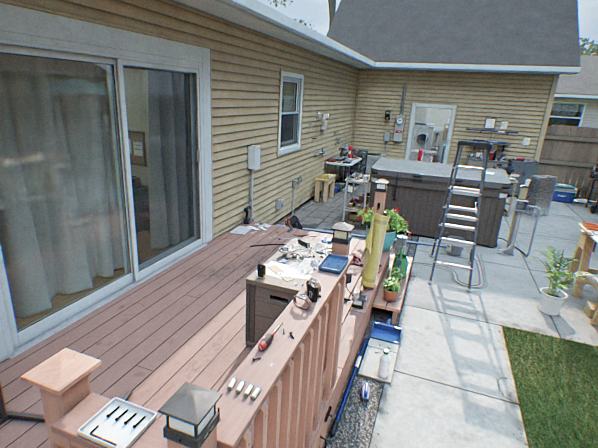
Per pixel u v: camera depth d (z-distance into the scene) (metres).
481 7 10.559
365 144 11.430
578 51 9.065
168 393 2.431
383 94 10.894
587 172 9.743
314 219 7.352
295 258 3.117
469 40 9.994
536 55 9.265
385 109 10.969
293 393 1.639
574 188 9.503
